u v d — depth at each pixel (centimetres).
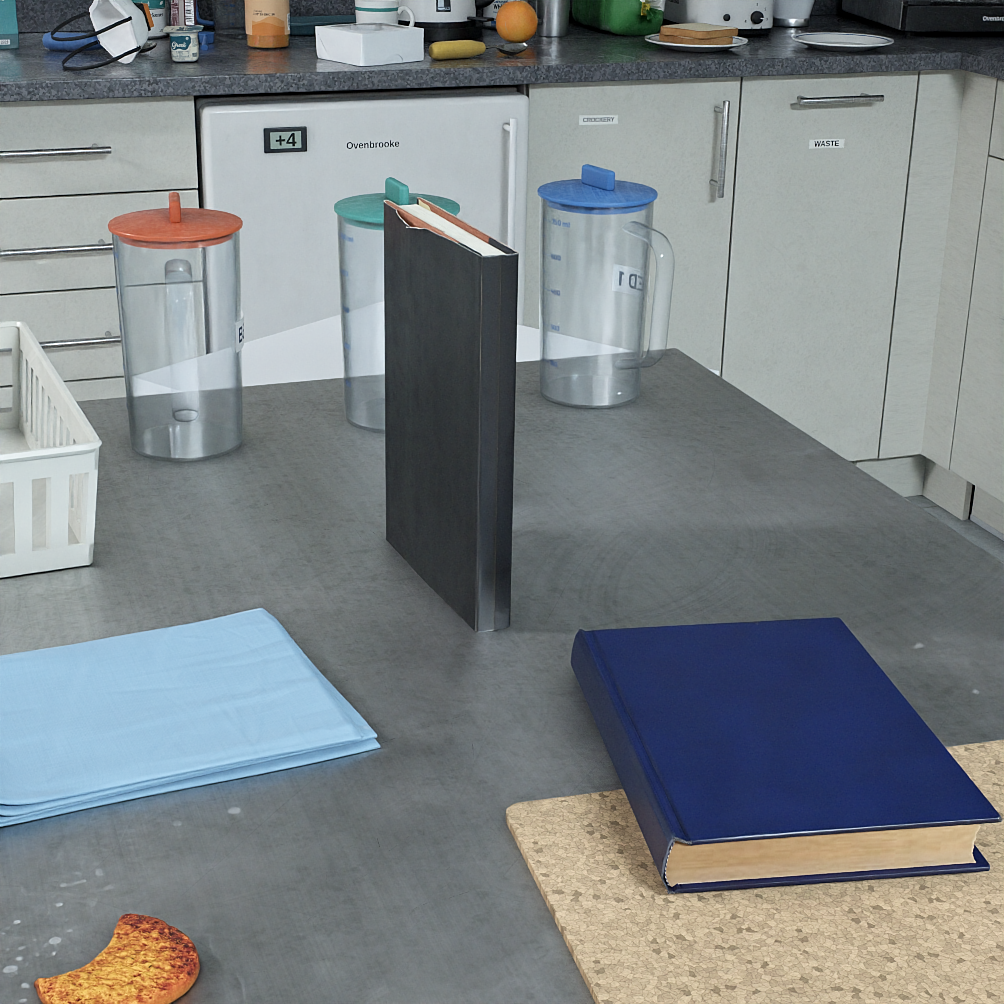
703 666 88.0
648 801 75.6
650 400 137.0
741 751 79.4
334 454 124.2
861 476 122.0
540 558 107.5
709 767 78.0
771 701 84.3
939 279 328.5
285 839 77.7
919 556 108.9
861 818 73.8
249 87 267.4
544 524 112.7
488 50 298.7
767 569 106.6
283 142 272.7
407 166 281.4
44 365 116.3
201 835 77.8
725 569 106.4
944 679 93.3
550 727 87.6
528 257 298.0
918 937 71.0
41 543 107.3
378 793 81.4
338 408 133.8
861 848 73.9
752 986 67.8
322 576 104.4
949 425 331.4
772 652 89.6
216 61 279.6
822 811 74.3
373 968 69.1
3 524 110.0
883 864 74.3
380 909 72.8
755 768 77.9
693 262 309.3
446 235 93.7
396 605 100.8
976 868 74.7
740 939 70.7
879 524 113.7
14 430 126.6
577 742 86.3
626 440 128.1
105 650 93.4
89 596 101.2
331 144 275.8
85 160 266.9
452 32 308.6
